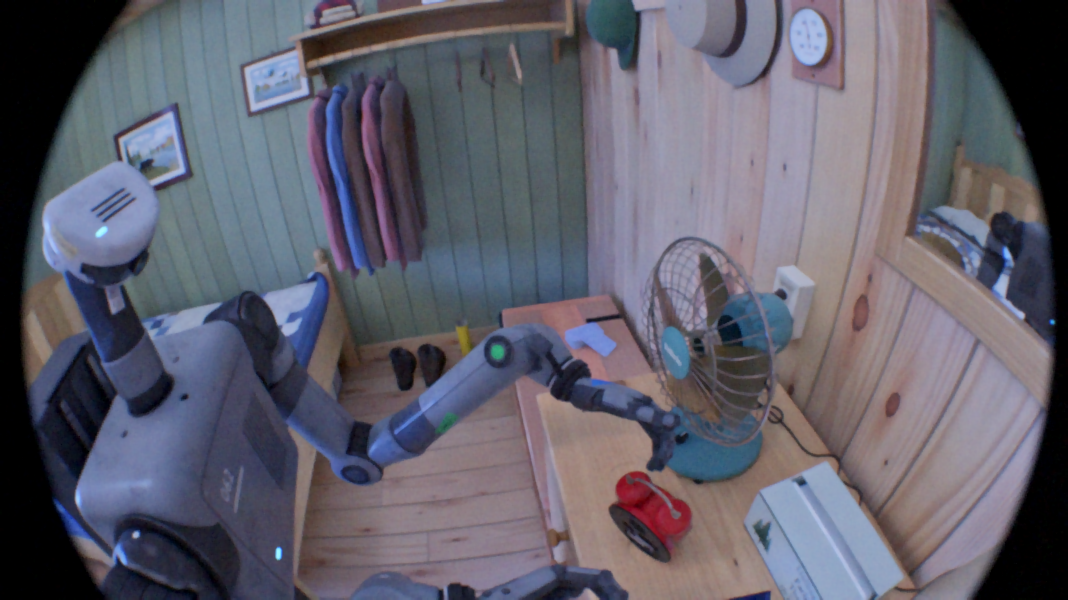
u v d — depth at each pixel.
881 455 0.540
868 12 0.390
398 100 1.521
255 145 1.749
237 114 1.646
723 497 0.616
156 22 1.236
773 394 0.459
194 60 1.430
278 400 0.589
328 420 0.646
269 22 1.455
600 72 1.600
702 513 0.599
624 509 0.512
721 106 0.866
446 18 1.625
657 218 1.367
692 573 0.520
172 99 1.492
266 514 0.400
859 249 0.563
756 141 0.776
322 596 1.290
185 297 2.049
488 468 1.801
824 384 0.691
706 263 0.542
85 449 0.286
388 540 1.515
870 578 0.375
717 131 0.911
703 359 0.565
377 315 2.350
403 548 1.488
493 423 2.011
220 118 1.629
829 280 0.648
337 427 0.658
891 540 0.494
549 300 2.483
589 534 0.593
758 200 0.819
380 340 2.434
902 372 0.496
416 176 1.821
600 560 0.556
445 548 1.491
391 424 0.683
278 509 0.436
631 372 1.505
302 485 1.402
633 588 0.514
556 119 1.974
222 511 0.312
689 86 0.978
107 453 0.265
